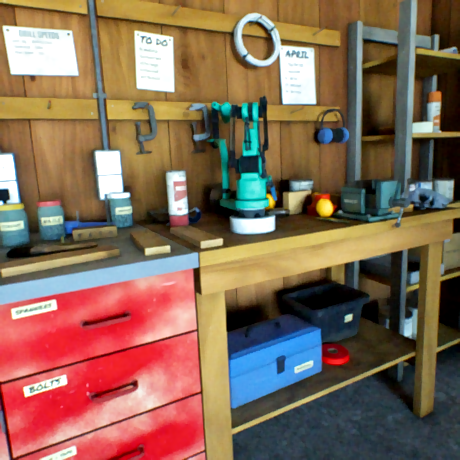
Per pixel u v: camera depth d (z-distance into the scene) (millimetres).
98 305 888
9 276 831
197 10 1523
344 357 1577
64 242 1167
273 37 1643
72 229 1182
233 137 1180
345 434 1591
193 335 1021
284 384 1432
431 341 1628
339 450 1507
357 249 1278
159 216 1418
